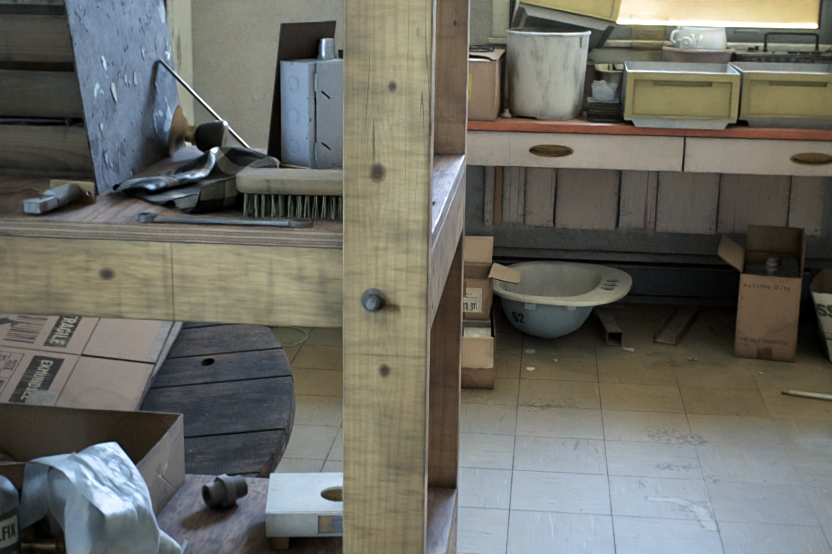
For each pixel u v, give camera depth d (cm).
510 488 306.9
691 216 453.7
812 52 418.2
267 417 273.5
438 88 185.8
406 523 141.6
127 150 165.7
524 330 411.8
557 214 458.1
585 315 412.4
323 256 139.1
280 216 143.6
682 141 390.8
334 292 139.9
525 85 398.8
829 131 385.7
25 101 163.1
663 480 312.8
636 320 443.9
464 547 276.8
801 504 300.7
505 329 431.4
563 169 454.0
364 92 130.5
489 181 457.6
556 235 462.2
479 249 401.0
